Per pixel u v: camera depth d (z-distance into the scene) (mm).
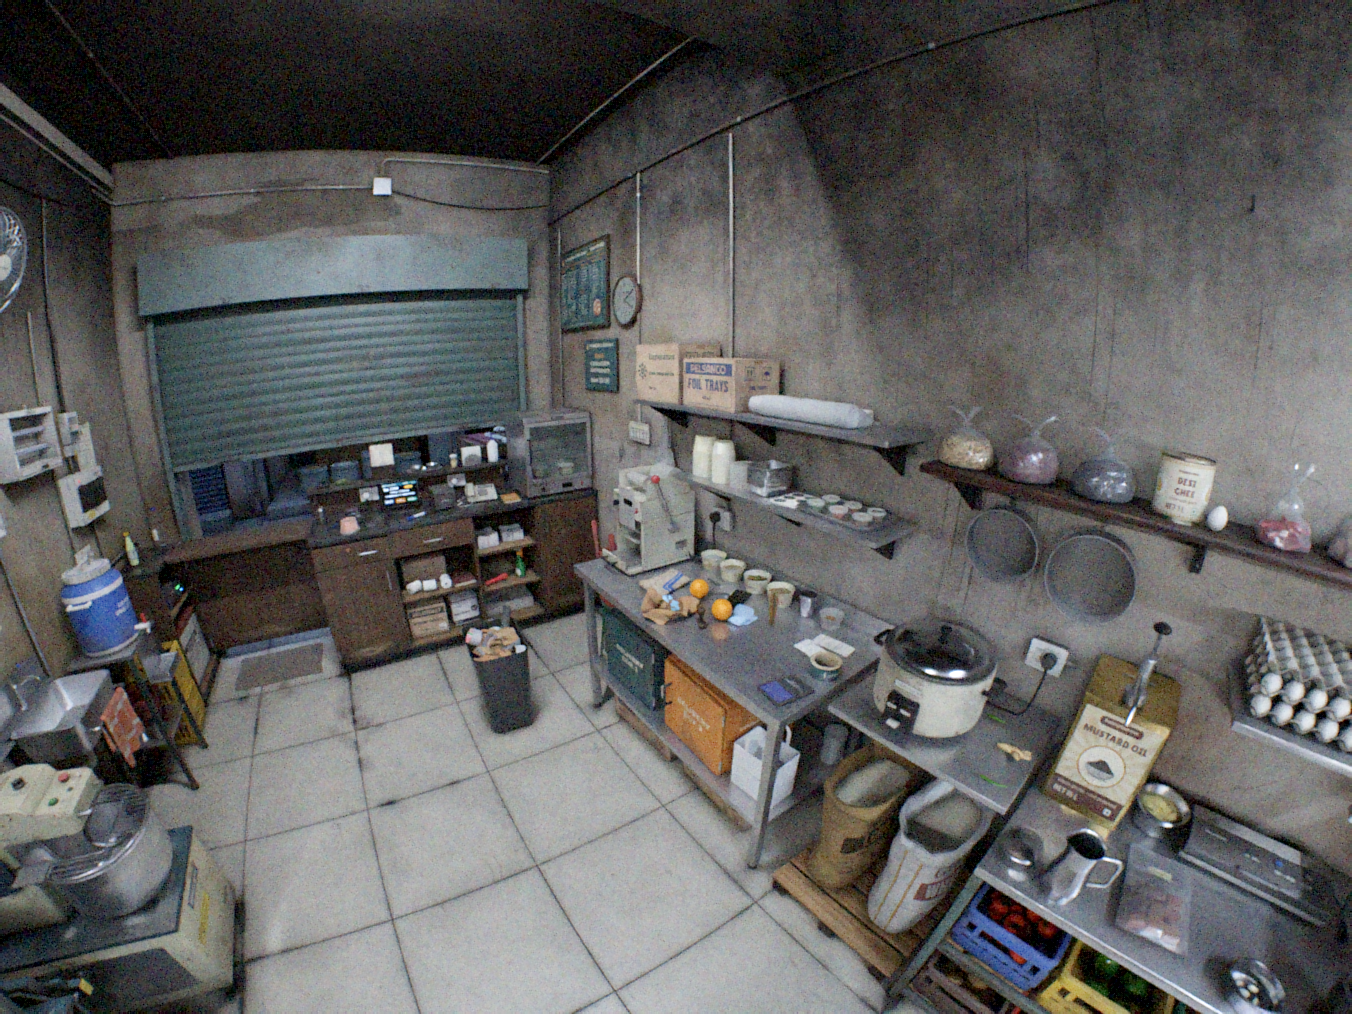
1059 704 1156
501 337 3472
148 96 1260
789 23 1195
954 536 1419
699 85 1922
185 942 747
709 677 1569
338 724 2247
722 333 2151
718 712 1673
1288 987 333
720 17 1191
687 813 1895
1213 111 571
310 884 1329
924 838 1194
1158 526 760
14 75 761
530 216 3383
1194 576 833
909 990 995
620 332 2863
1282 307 581
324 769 1924
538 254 3504
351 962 1081
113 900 649
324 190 2511
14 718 836
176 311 2069
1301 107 426
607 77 2101
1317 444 565
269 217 2356
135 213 1822
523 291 3519
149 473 2256
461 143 2758
